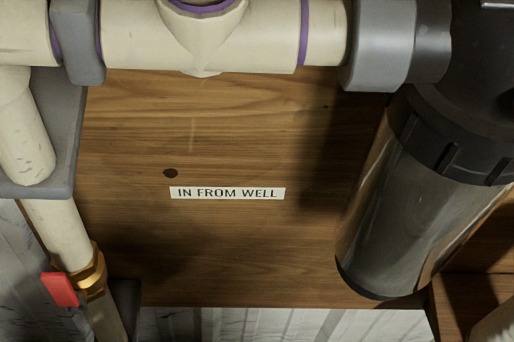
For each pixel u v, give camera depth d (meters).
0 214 0.702
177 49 0.284
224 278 0.823
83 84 0.307
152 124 0.515
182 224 0.680
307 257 0.762
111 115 0.503
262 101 0.488
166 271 0.800
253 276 0.817
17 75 0.317
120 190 0.612
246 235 0.706
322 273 0.809
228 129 0.522
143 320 1.113
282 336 1.203
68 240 0.481
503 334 0.667
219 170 0.580
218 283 0.839
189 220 0.671
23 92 0.337
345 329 1.101
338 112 0.502
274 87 0.473
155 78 0.463
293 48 0.285
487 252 0.752
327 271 0.803
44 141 0.379
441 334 0.765
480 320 0.776
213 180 0.596
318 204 0.641
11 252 0.845
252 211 0.654
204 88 0.474
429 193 0.387
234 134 0.528
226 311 1.072
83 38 0.278
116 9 0.277
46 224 0.449
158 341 1.233
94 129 0.521
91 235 0.703
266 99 0.486
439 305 0.783
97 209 0.647
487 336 0.700
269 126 0.518
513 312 0.643
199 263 0.777
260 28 0.281
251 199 0.630
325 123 0.515
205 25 0.269
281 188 0.610
